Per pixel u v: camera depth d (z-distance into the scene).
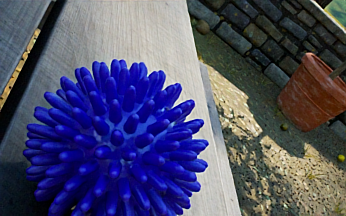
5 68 0.241
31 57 0.312
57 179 0.170
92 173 0.166
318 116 3.706
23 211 0.183
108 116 0.169
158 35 0.449
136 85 0.182
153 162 0.161
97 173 0.166
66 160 0.159
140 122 0.170
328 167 3.610
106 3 0.413
